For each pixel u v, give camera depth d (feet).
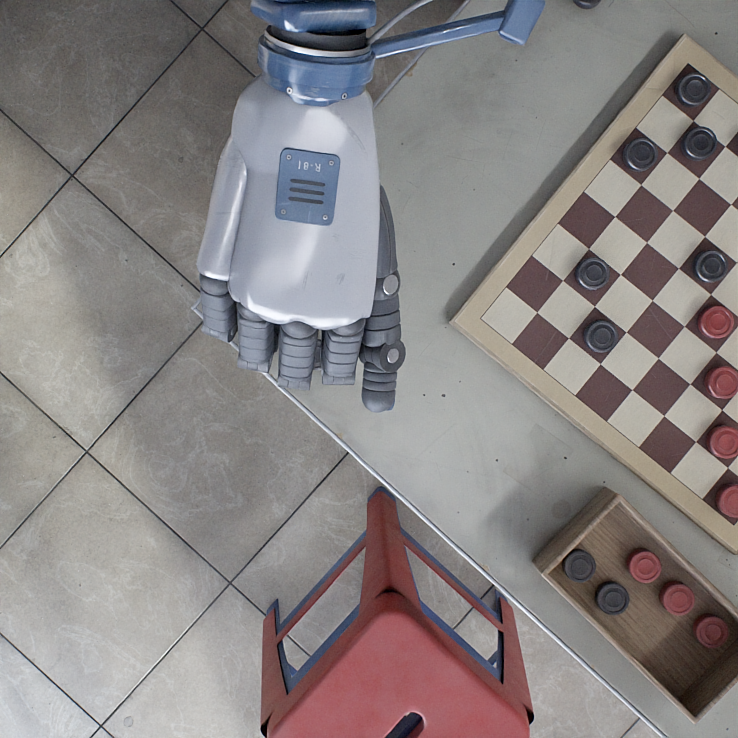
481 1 2.280
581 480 2.285
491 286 2.252
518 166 2.282
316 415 2.300
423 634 3.089
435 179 2.287
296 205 1.328
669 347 2.243
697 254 2.240
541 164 2.280
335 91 1.254
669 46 2.270
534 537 2.289
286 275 1.366
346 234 1.353
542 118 2.279
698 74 2.204
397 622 3.090
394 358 1.560
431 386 2.292
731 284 2.238
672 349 2.243
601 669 2.288
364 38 1.262
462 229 2.286
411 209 2.289
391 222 1.440
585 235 2.246
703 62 2.235
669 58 2.237
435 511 2.295
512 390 2.287
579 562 2.241
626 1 2.271
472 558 2.294
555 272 2.248
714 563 2.279
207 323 1.540
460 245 2.287
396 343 1.557
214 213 1.375
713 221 2.238
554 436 2.286
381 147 2.289
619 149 2.242
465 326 2.255
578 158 2.278
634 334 2.245
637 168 2.211
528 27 1.296
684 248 2.240
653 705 2.286
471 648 3.386
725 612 2.263
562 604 2.289
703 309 2.240
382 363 1.543
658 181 2.240
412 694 3.093
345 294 1.383
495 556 2.292
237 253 1.378
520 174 2.282
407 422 2.294
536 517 2.289
